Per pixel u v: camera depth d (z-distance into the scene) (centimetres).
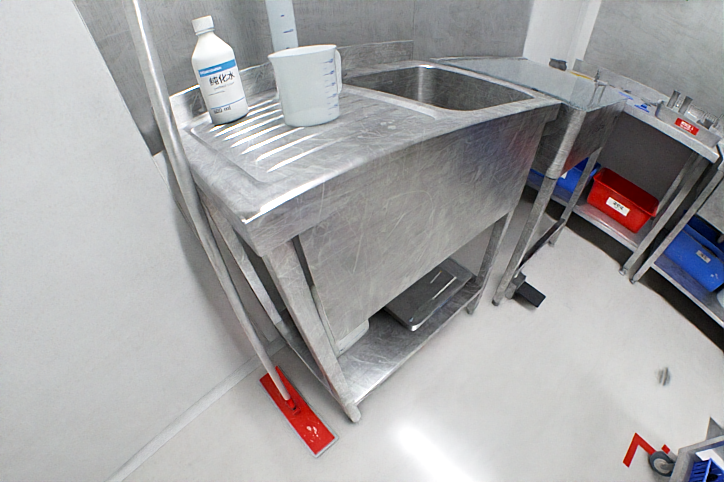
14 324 34.5
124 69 28.7
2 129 19.7
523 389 108.0
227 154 32.2
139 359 68.3
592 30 104.0
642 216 125.9
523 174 63.6
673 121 80.4
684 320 128.3
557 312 128.4
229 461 90.3
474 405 104.7
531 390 107.7
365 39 56.8
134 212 47.1
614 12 89.1
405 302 104.3
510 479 89.8
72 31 19.6
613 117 78.5
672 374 110.1
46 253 35.2
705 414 97.8
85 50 22.5
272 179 27.6
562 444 95.7
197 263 68.1
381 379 89.0
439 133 33.1
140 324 63.2
